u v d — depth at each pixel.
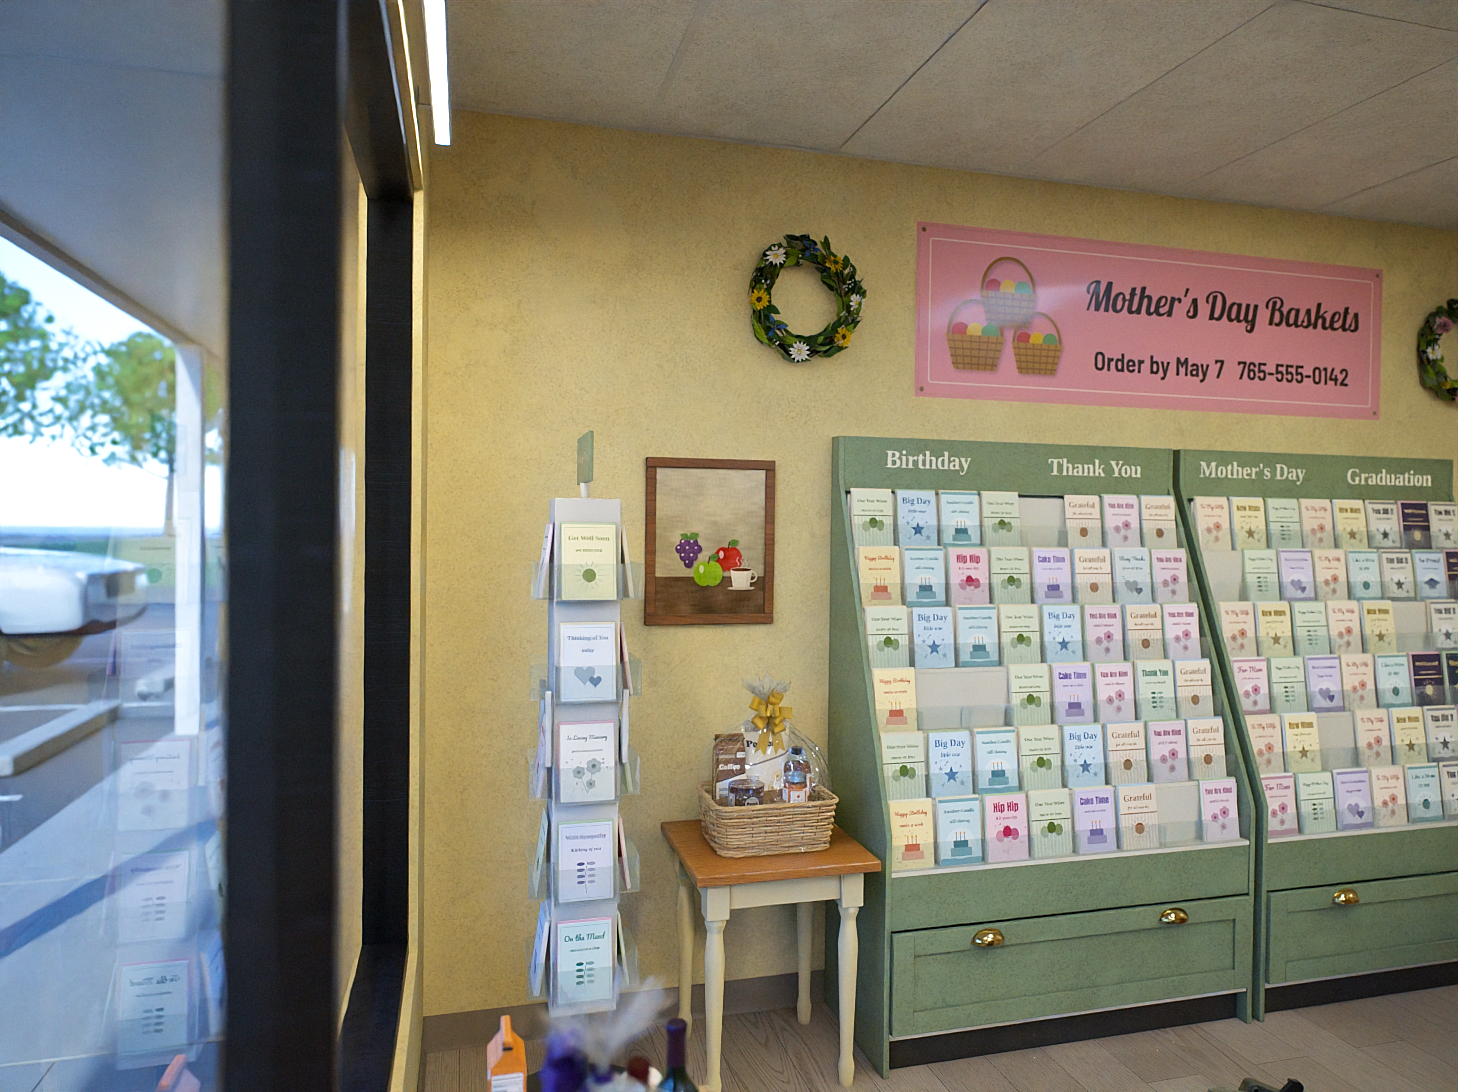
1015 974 2.678
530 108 2.670
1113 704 2.925
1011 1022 2.689
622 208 2.799
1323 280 3.467
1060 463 3.129
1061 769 2.843
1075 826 2.775
